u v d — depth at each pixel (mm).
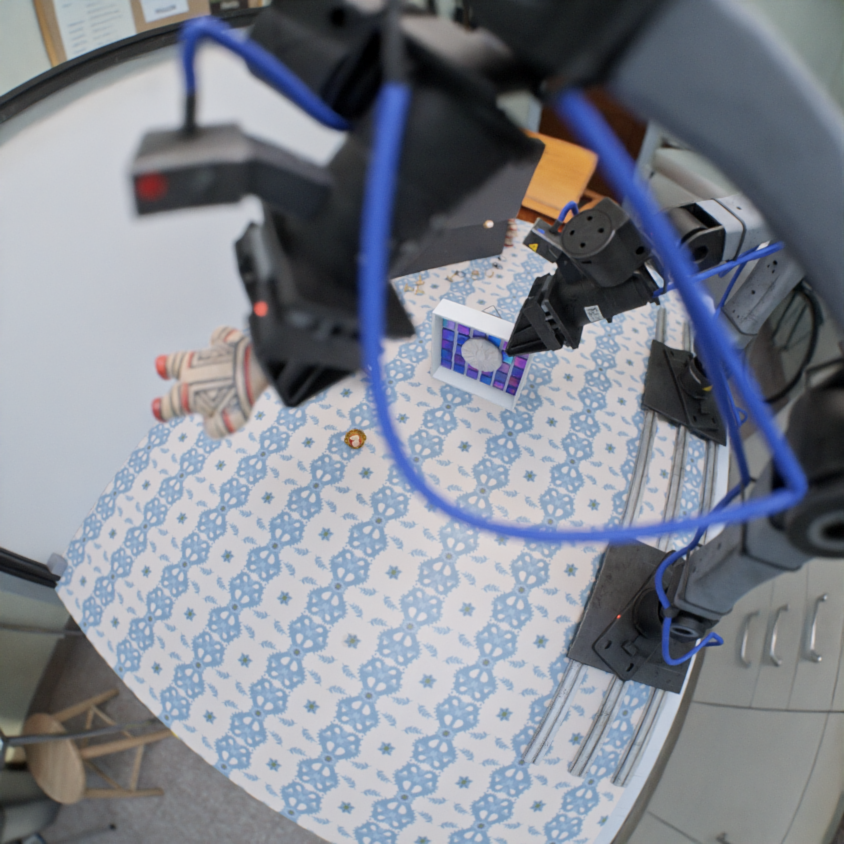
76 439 437
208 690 372
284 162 111
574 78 66
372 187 111
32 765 369
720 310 450
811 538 118
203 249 532
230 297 644
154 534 485
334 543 492
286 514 512
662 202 1157
